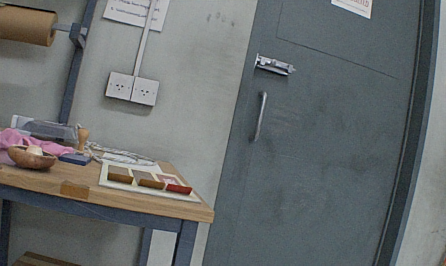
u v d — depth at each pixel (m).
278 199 1.569
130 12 1.270
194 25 1.334
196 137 1.363
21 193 0.588
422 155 1.626
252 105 1.517
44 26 0.996
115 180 0.699
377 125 1.671
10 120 1.195
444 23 1.626
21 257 1.077
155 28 1.295
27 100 1.207
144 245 1.269
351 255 1.682
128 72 1.289
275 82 1.535
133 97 1.270
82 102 1.257
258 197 1.546
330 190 1.627
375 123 1.668
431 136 1.634
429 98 1.613
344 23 1.595
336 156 1.626
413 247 1.655
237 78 1.385
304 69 1.563
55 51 1.220
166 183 0.813
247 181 1.530
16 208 1.218
